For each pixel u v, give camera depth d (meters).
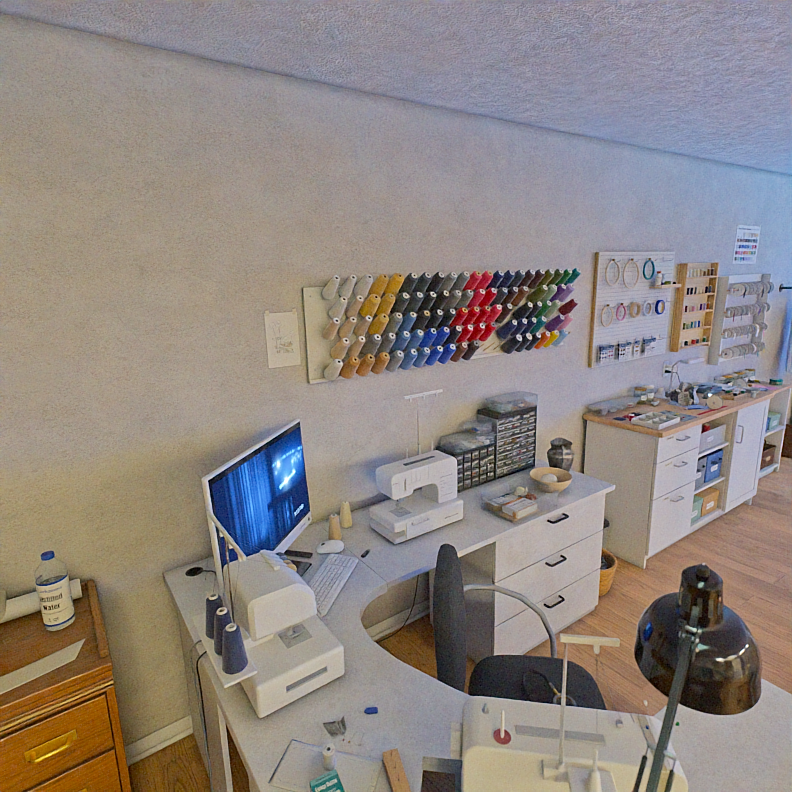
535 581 2.426
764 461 4.484
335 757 1.193
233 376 1.993
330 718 1.298
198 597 1.804
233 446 2.043
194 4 1.413
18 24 1.474
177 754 2.043
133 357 1.782
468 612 2.448
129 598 1.918
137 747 2.025
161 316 1.810
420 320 2.340
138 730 2.027
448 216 2.456
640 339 3.554
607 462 3.279
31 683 1.370
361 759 1.186
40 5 1.411
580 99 2.277
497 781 0.982
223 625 1.264
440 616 1.486
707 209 3.806
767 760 1.169
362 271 2.239
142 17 1.477
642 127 2.769
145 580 1.939
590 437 3.354
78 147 1.596
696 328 3.907
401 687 1.387
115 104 1.631
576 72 1.967
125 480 1.837
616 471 3.236
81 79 1.573
